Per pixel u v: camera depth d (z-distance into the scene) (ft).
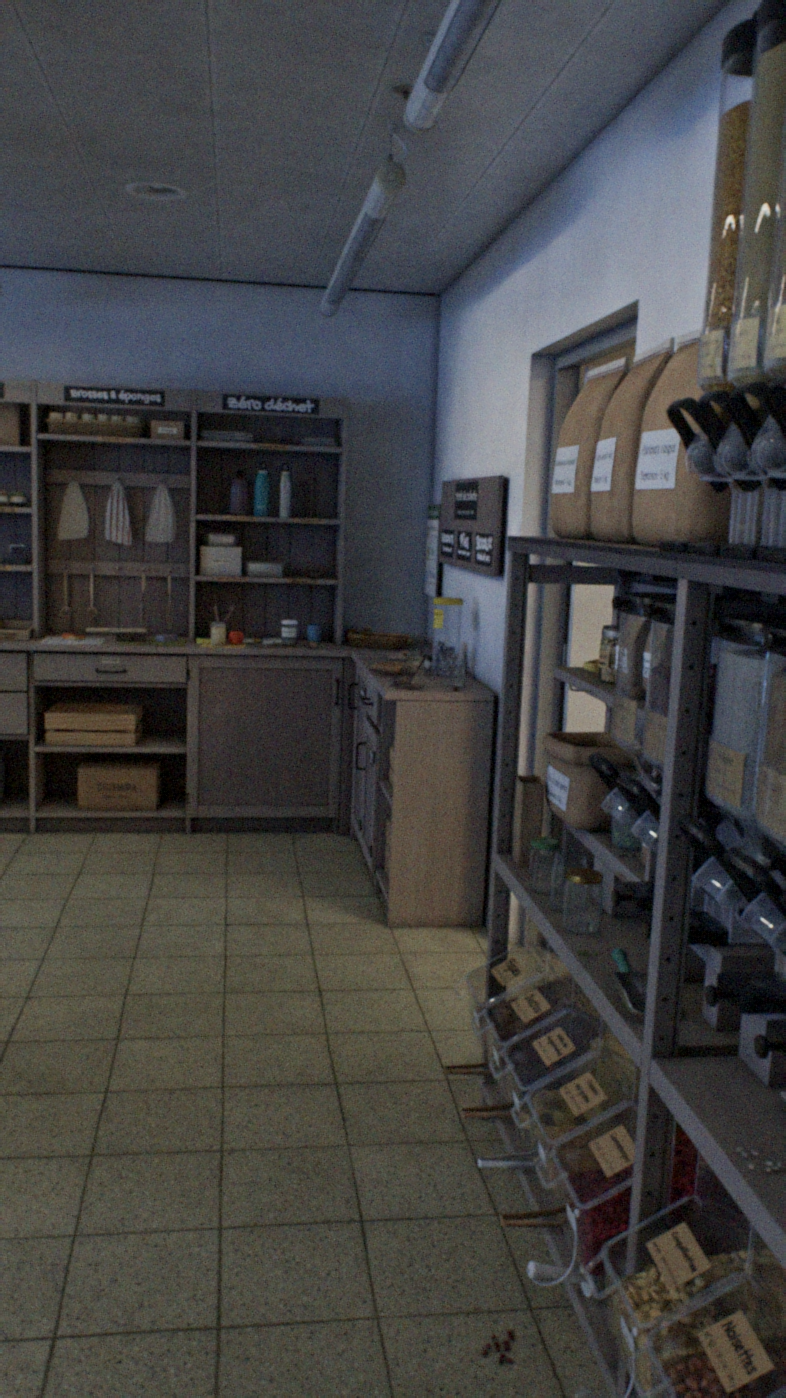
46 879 15.133
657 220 8.767
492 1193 8.501
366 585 18.546
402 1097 9.845
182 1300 7.232
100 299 17.316
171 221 13.971
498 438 13.918
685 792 5.578
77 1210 8.107
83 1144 8.940
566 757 8.296
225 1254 7.692
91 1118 9.320
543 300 11.983
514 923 13.476
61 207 13.509
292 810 17.574
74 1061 10.255
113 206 13.370
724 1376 4.856
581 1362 6.834
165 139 10.838
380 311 17.904
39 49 8.790
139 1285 7.355
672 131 8.495
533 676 13.037
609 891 7.832
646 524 6.650
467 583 15.604
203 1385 6.542
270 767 17.445
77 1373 6.596
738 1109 5.299
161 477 17.410
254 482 17.940
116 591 17.912
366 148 10.873
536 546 8.069
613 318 10.087
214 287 17.512
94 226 14.379
